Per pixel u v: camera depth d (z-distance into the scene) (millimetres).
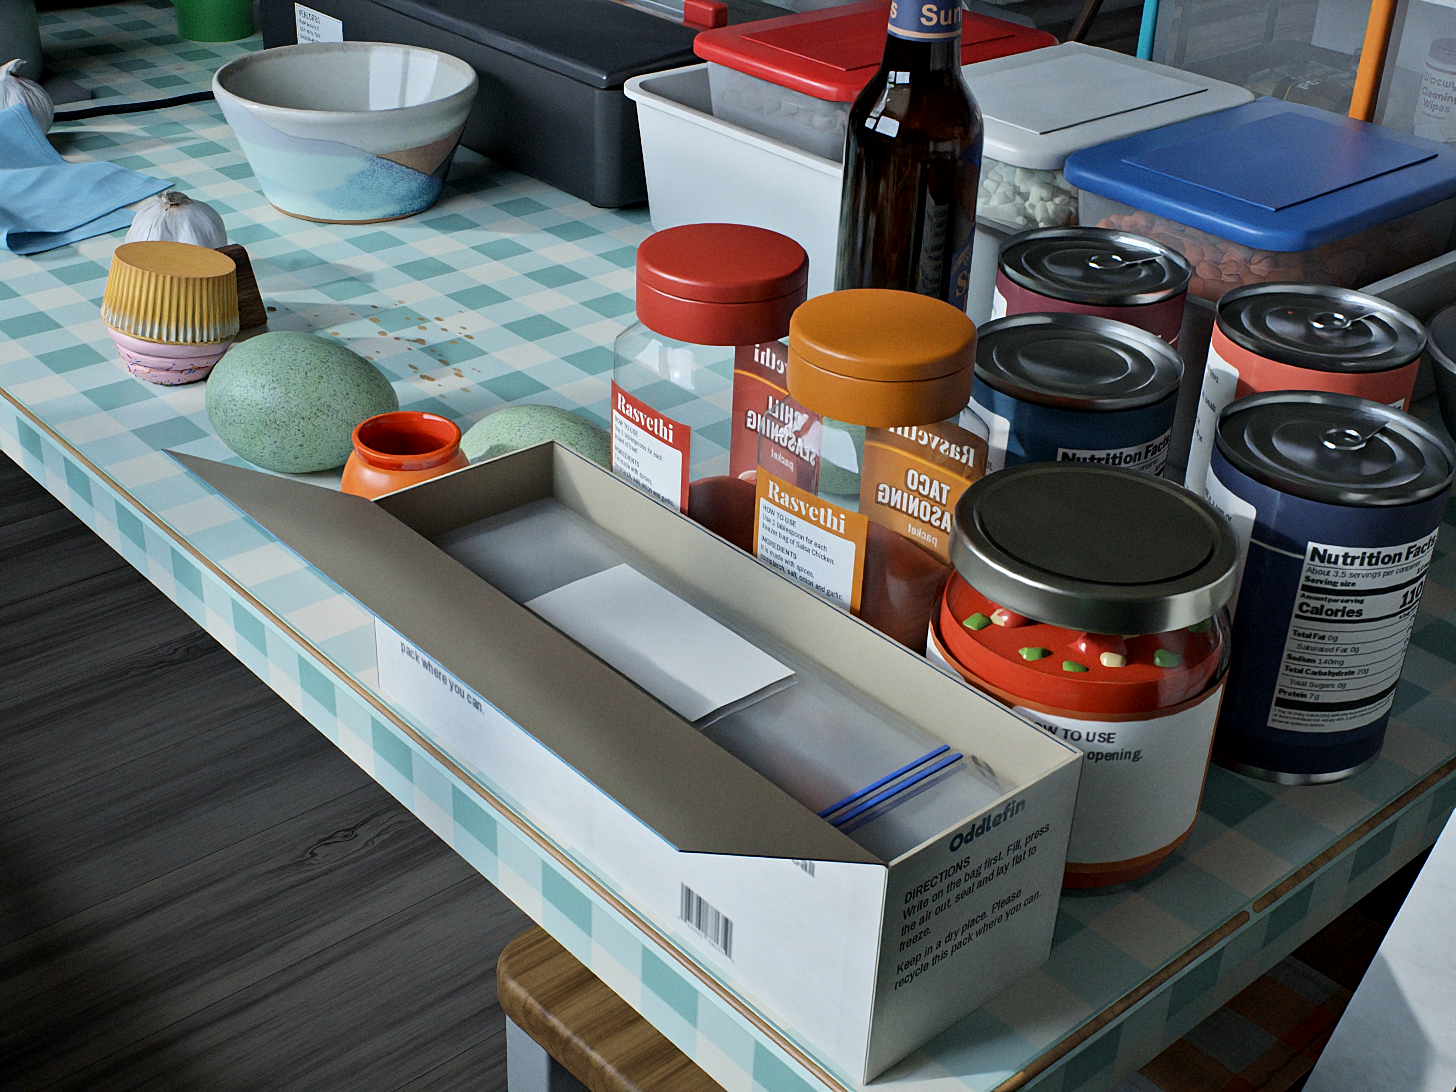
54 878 1667
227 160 1125
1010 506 546
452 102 1013
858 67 949
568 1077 958
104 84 1254
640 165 1051
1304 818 595
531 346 899
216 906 1642
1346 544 565
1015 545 526
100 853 1699
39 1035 1499
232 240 1007
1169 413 629
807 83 933
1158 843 550
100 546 2184
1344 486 568
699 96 1042
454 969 1584
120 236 1006
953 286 792
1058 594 506
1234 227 768
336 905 1650
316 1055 1492
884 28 1021
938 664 549
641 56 1133
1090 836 539
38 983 1550
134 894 1652
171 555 728
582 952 567
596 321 929
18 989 1543
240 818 1751
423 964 1588
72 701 1907
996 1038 504
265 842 1722
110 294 828
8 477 2324
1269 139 866
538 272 984
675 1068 885
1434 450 592
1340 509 560
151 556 745
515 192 1094
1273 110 913
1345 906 603
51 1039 1496
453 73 1081
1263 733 604
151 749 1841
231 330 845
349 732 650
